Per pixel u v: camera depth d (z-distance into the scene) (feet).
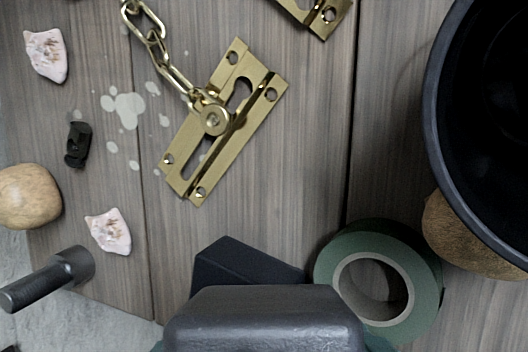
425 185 0.666
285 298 0.263
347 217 0.745
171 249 0.966
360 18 0.644
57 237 1.156
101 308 1.651
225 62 0.760
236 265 0.787
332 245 0.701
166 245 0.970
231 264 0.787
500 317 0.668
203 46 0.781
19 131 1.105
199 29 0.775
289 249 0.818
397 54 0.632
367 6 0.633
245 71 0.730
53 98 1.010
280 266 0.810
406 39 0.620
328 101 0.701
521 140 0.565
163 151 0.896
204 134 0.811
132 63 0.871
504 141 0.570
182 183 0.866
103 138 0.969
